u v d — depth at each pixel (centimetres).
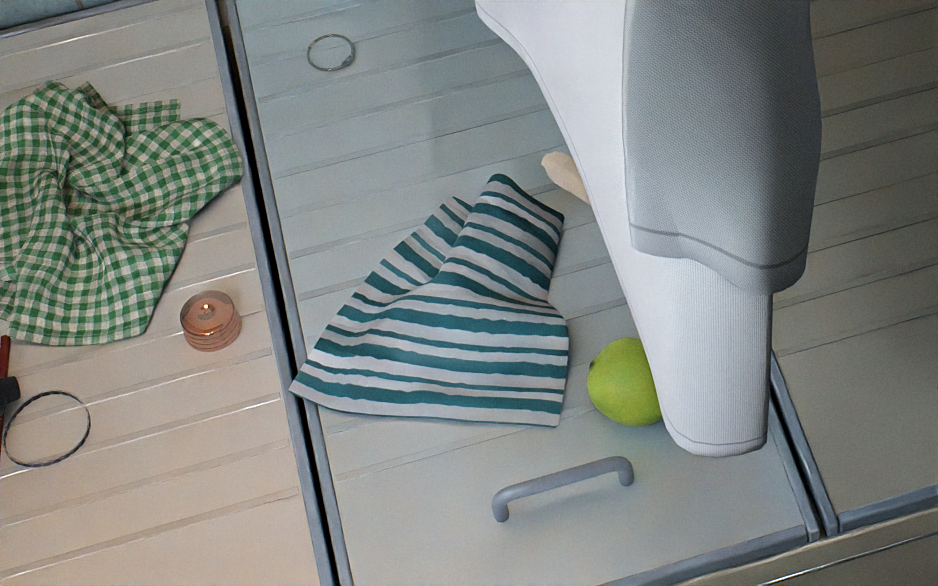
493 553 156.8
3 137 182.2
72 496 161.2
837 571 162.7
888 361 166.4
